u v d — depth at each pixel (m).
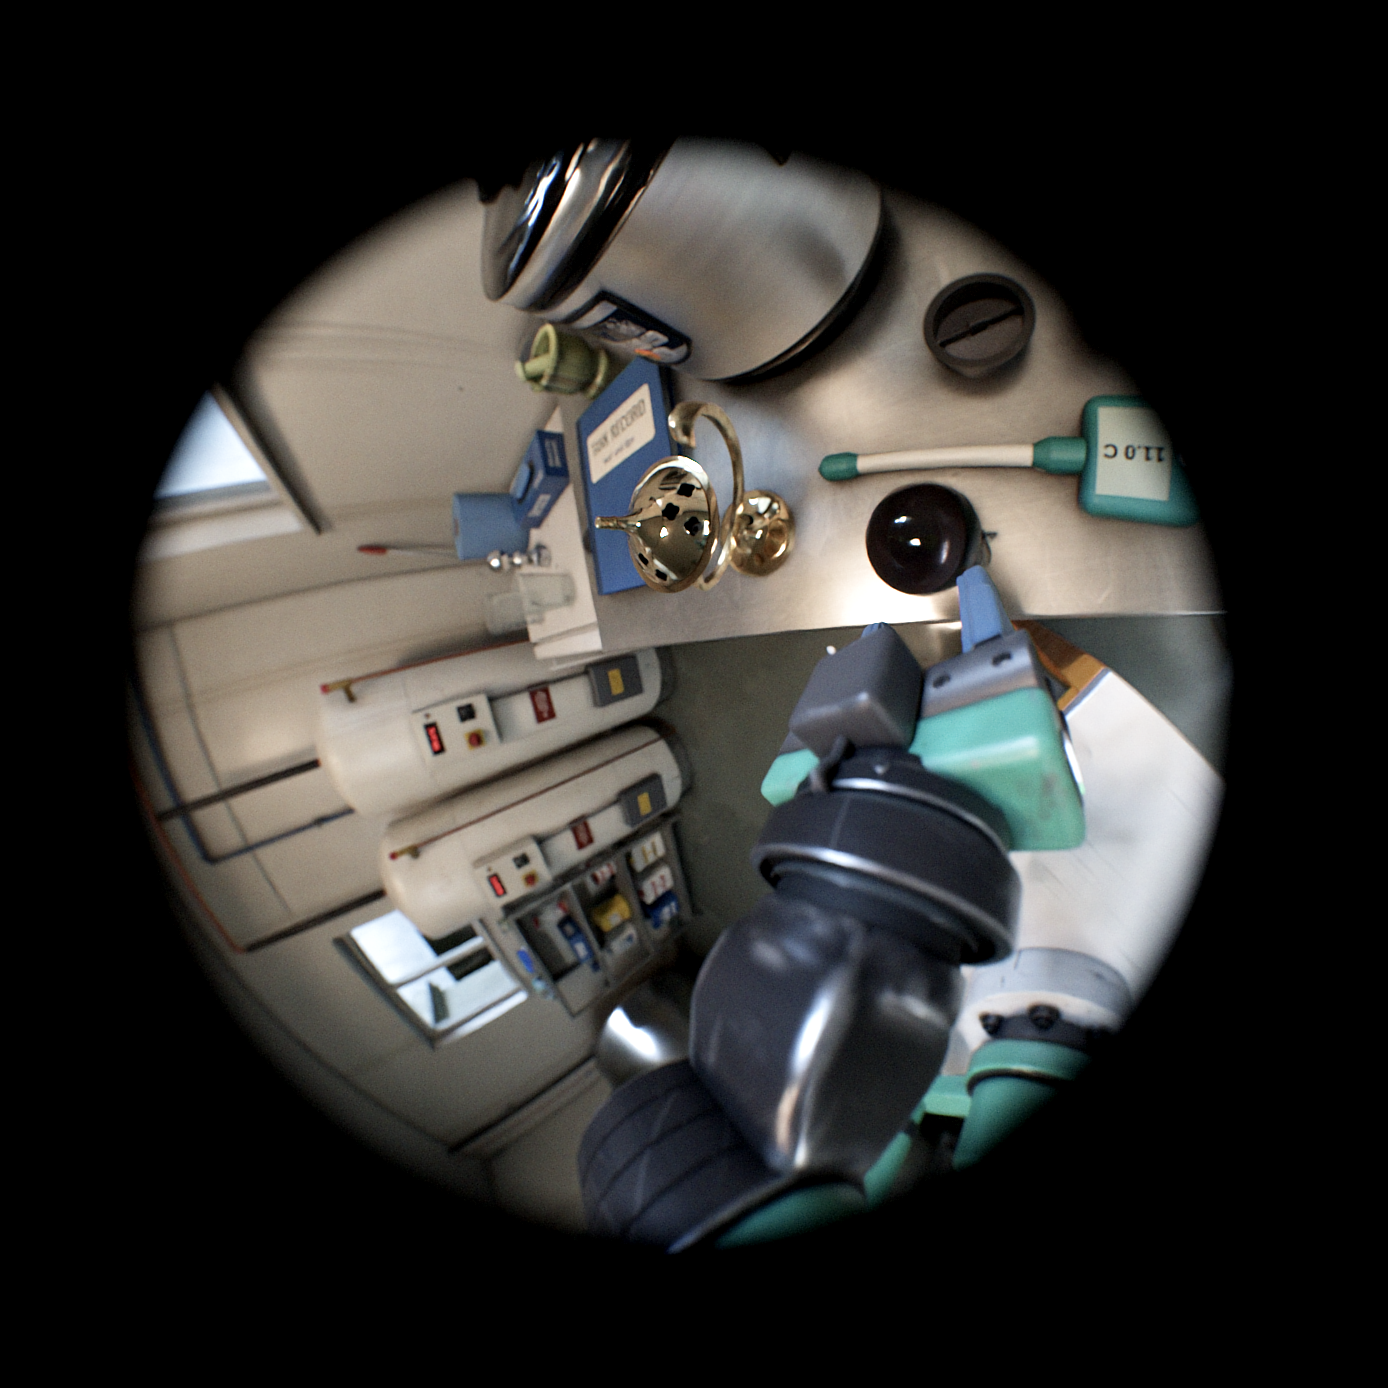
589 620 0.699
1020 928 0.168
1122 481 0.083
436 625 1.512
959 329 0.115
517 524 0.729
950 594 0.193
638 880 2.198
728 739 1.680
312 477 0.494
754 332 0.164
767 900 0.055
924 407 0.160
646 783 1.638
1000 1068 0.107
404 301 0.243
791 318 0.153
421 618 1.457
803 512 0.258
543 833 1.330
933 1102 0.157
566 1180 1.280
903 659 0.067
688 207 0.077
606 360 0.358
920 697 0.067
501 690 1.204
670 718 2.008
